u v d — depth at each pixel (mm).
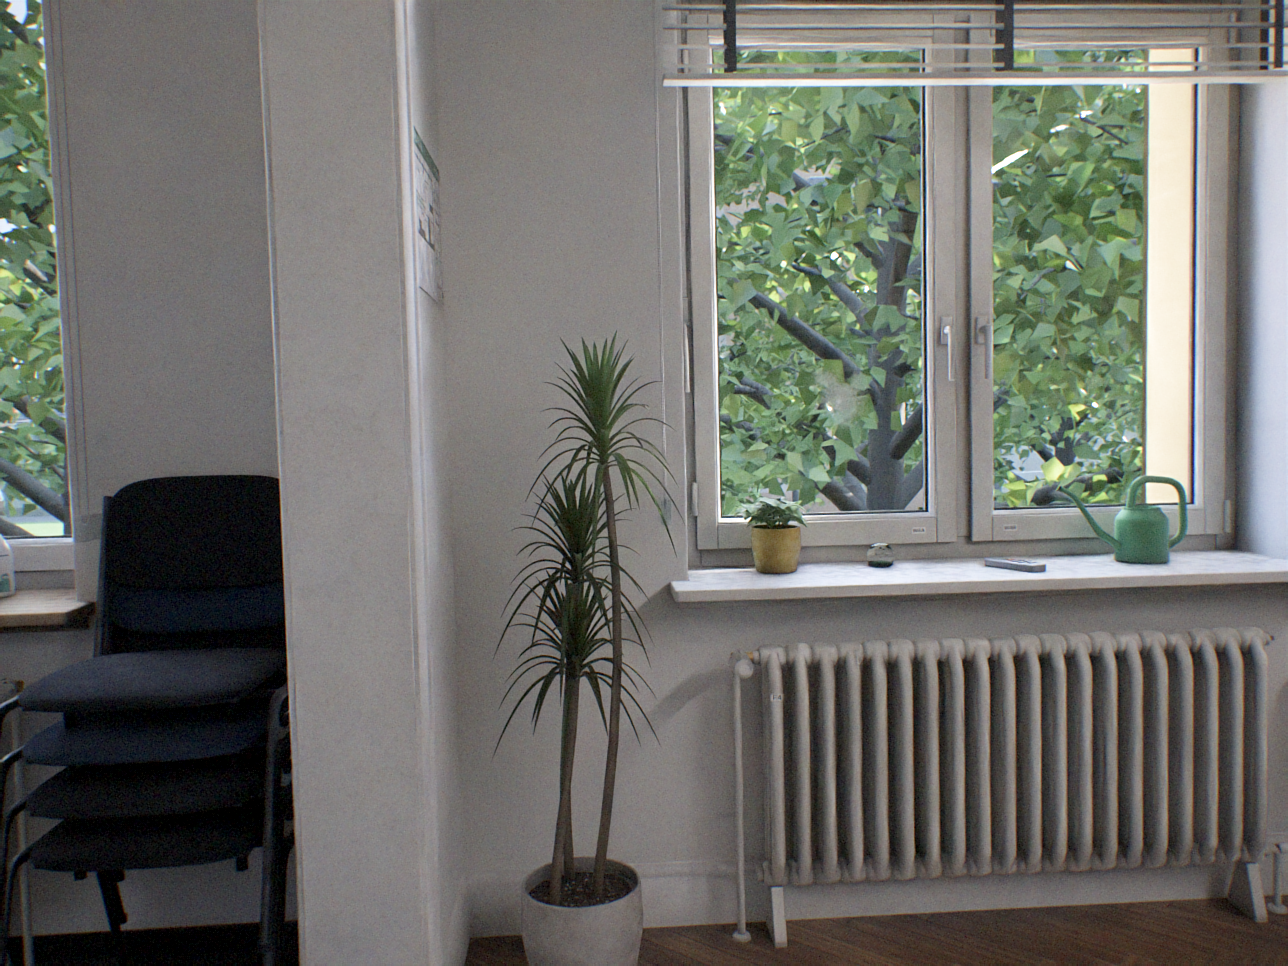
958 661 2401
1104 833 2445
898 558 2758
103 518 2277
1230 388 2793
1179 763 2449
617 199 2421
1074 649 2438
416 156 1974
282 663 2109
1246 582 2427
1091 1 2709
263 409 2394
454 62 2380
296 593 1808
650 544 2471
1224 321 2759
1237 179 2762
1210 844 2454
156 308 2366
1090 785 2425
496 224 2406
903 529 2732
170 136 2348
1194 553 2747
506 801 2482
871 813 2447
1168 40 2721
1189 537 2808
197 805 1896
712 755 2509
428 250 2100
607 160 2415
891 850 2495
